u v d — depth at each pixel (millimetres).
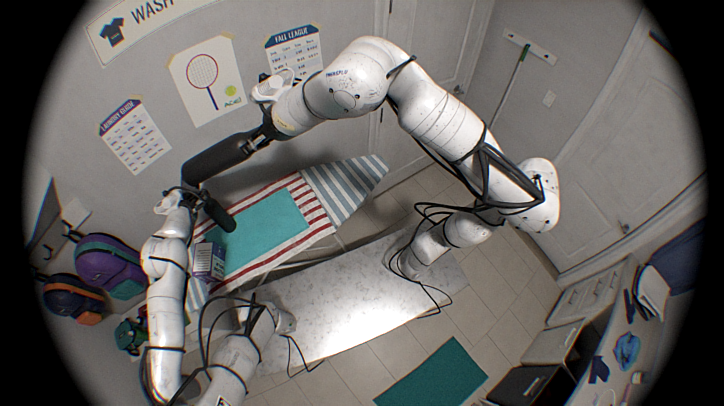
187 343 1074
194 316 1030
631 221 846
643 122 569
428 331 1479
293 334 776
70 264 440
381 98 220
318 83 219
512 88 1302
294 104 283
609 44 516
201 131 714
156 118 542
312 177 1098
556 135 1174
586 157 1081
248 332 394
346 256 962
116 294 598
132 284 659
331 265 938
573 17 613
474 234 443
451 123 227
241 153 450
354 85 199
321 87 219
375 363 1354
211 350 1289
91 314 495
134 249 767
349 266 939
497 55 1246
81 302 445
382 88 211
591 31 570
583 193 1209
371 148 1469
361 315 831
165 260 282
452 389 1215
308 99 257
